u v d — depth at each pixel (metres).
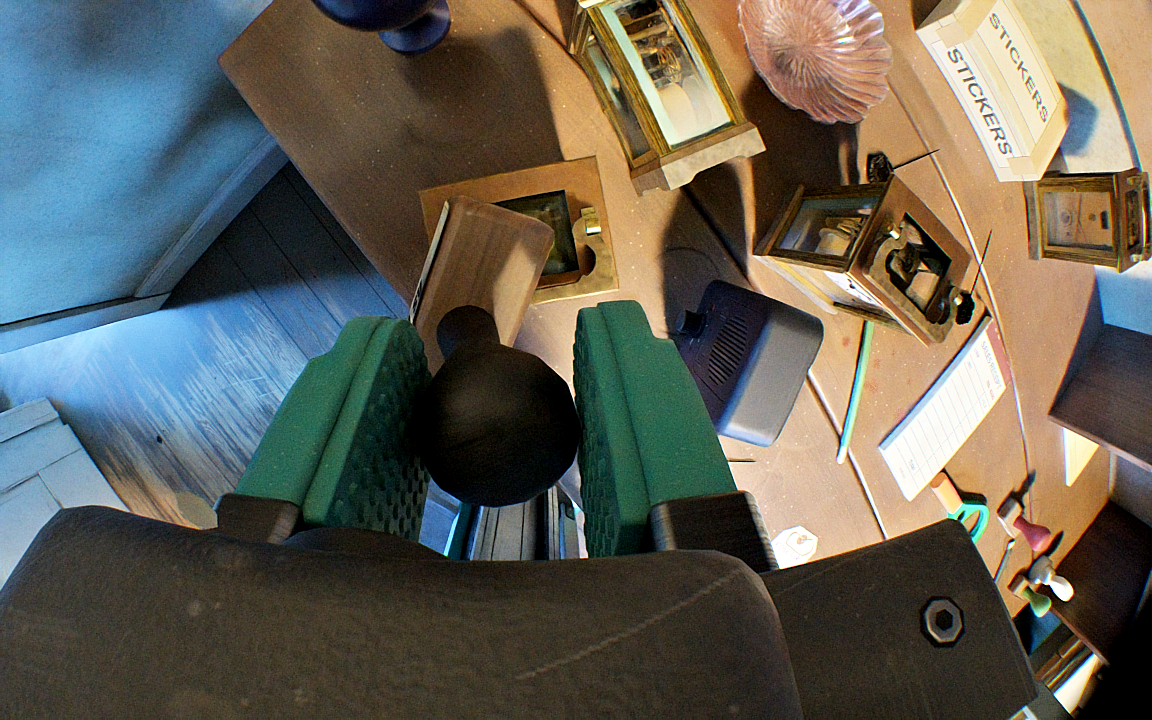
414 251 0.332
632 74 0.223
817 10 0.261
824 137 0.275
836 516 0.306
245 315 1.207
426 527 0.768
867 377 0.290
